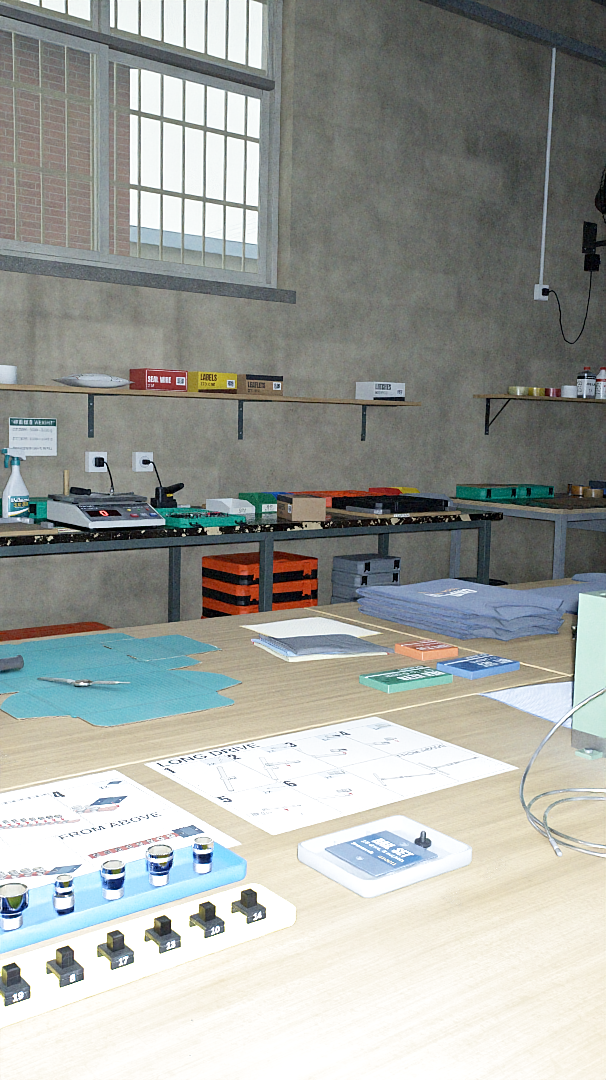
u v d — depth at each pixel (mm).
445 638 1955
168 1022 698
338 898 882
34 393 4236
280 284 5000
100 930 790
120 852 962
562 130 6001
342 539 5314
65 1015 704
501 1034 695
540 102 5866
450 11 5379
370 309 5270
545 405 6164
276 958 782
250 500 4511
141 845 979
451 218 5546
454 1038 689
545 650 1875
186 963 772
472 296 5702
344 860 951
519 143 5799
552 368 6168
